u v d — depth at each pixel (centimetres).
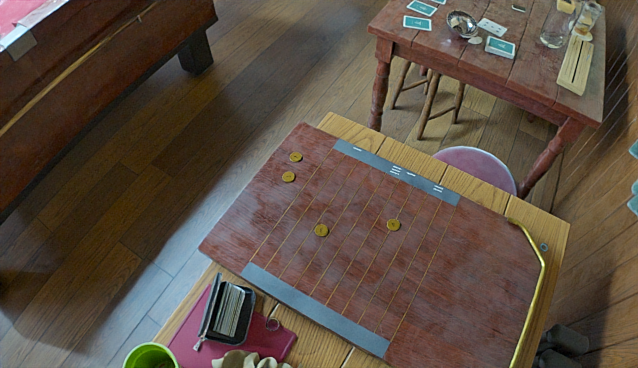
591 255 90.7
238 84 203.7
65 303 137.9
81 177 172.2
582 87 96.2
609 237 84.1
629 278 66.5
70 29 120.4
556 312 94.9
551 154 113.7
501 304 63.2
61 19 112.6
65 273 145.1
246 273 67.5
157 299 140.2
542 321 63.2
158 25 157.6
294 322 65.0
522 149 177.6
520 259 67.7
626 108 103.5
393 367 59.6
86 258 149.1
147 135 185.5
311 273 67.5
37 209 162.4
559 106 96.3
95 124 151.3
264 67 210.9
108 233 155.7
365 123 186.9
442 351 59.3
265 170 79.7
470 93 198.7
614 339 61.4
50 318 134.1
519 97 107.0
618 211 84.9
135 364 54.6
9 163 120.4
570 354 68.2
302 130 85.4
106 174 172.9
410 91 199.1
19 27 104.1
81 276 144.6
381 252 69.5
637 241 69.6
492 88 110.4
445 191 76.2
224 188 167.6
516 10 120.7
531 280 65.3
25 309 135.5
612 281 73.1
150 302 139.4
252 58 215.6
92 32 129.6
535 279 65.4
